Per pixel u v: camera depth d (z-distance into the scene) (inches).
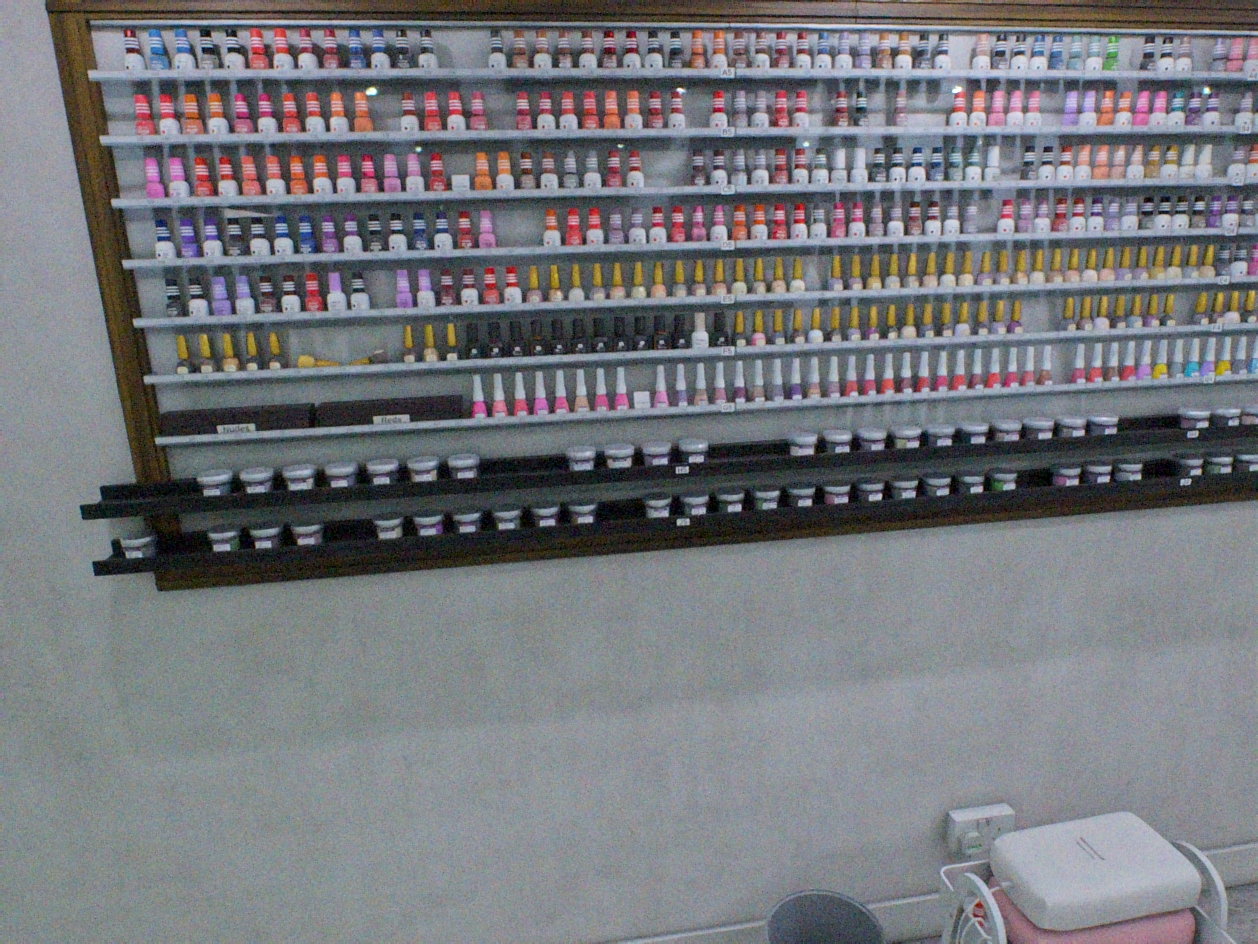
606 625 65.05
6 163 50.75
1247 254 65.16
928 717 72.09
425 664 63.52
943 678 71.29
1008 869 57.80
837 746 71.37
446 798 66.76
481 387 58.50
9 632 58.03
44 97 50.18
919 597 68.84
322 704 63.05
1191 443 68.79
